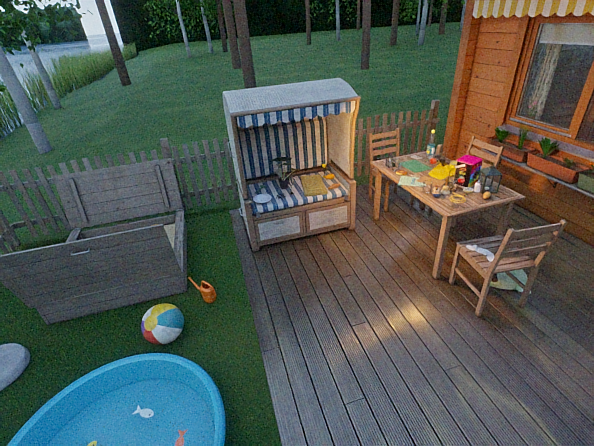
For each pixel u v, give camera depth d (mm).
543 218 3854
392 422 2063
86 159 3879
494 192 2944
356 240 3728
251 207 3496
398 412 2112
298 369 2414
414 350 2486
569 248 3375
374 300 2940
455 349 2470
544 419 2021
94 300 2944
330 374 2363
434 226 3866
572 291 2882
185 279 3234
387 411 2121
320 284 3157
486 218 3943
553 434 1949
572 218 3529
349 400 2196
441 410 2105
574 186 3239
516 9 3464
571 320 2625
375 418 2098
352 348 2534
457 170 3075
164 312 2561
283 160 3613
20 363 2532
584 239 3453
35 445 2004
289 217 3575
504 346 2467
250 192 3789
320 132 3962
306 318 2816
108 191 3788
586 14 3052
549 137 3617
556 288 2923
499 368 2320
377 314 2802
